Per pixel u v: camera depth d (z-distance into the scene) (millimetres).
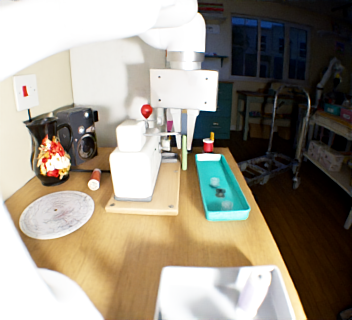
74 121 504
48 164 412
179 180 455
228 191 422
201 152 634
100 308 192
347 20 2766
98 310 190
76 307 126
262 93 3340
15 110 405
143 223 338
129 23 160
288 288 211
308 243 1249
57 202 377
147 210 354
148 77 653
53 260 249
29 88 432
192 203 392
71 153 522
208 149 616
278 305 180
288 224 1458
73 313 121
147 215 358
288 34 3214
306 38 3235
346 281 898
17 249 85
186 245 293
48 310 95
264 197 1822
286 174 2232
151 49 616
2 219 77
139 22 163
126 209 355
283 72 3539
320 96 2330
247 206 348
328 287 896
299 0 2557
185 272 216
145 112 471
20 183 433
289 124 3857
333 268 1011
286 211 1610
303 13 2958
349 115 1365
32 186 436
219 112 3255
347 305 753
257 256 266
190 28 343
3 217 79
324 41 3132
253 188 1975
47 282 142
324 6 2498
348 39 2932
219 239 302
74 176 489
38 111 499
